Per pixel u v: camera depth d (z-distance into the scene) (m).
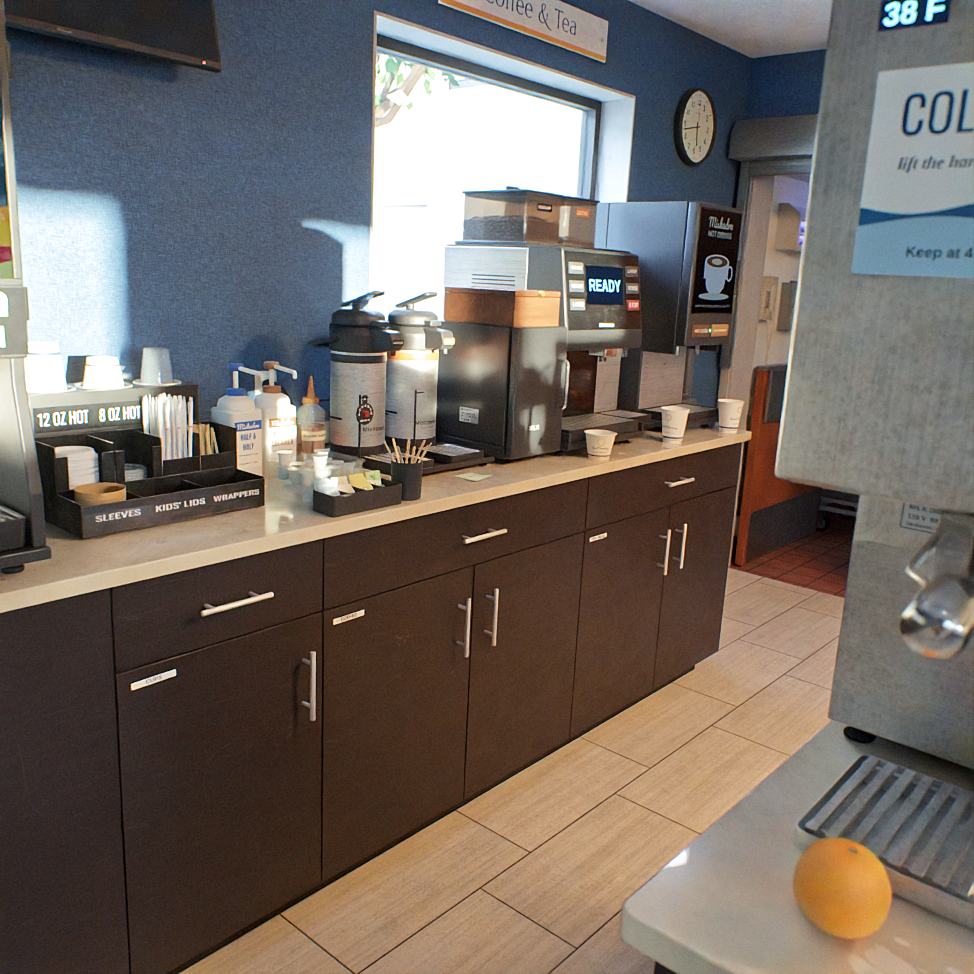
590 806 2.567
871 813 0.849
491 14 2.830
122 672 1.568
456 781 2.344
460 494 2.111
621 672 2.895
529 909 2.137
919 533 0.946
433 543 2.106
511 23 2.903
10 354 1.348
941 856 0.830
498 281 2.665
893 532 0.964
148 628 1.587
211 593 1.671
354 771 2.049
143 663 1.592
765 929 0.727
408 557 2.051
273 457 2.171
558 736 2.680
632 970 1.964
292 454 2.208
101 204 2.057
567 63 3.176
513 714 2.482
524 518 2.353
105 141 2.037
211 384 2.354
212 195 2.257
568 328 2.537
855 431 0.744
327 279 2.571
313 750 1.940
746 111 4.178
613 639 2.817
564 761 2.800
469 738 2.352
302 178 2.446
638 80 3.509
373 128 2.592
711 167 4.043
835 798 0.871
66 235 2.012
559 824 2.476
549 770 2.744
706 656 3.359
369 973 1.920
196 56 2.030
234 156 2.283
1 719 1.421
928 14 0.666
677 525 2.995
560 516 2.475
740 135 4.032
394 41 2.779
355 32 2.486
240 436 2.087
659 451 2.770
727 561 3.342
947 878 0.760
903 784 0.902
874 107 0.700
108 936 1.642
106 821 1.595
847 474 0.754
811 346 0.758
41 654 1.450
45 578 1.435
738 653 3.688
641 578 2.879
